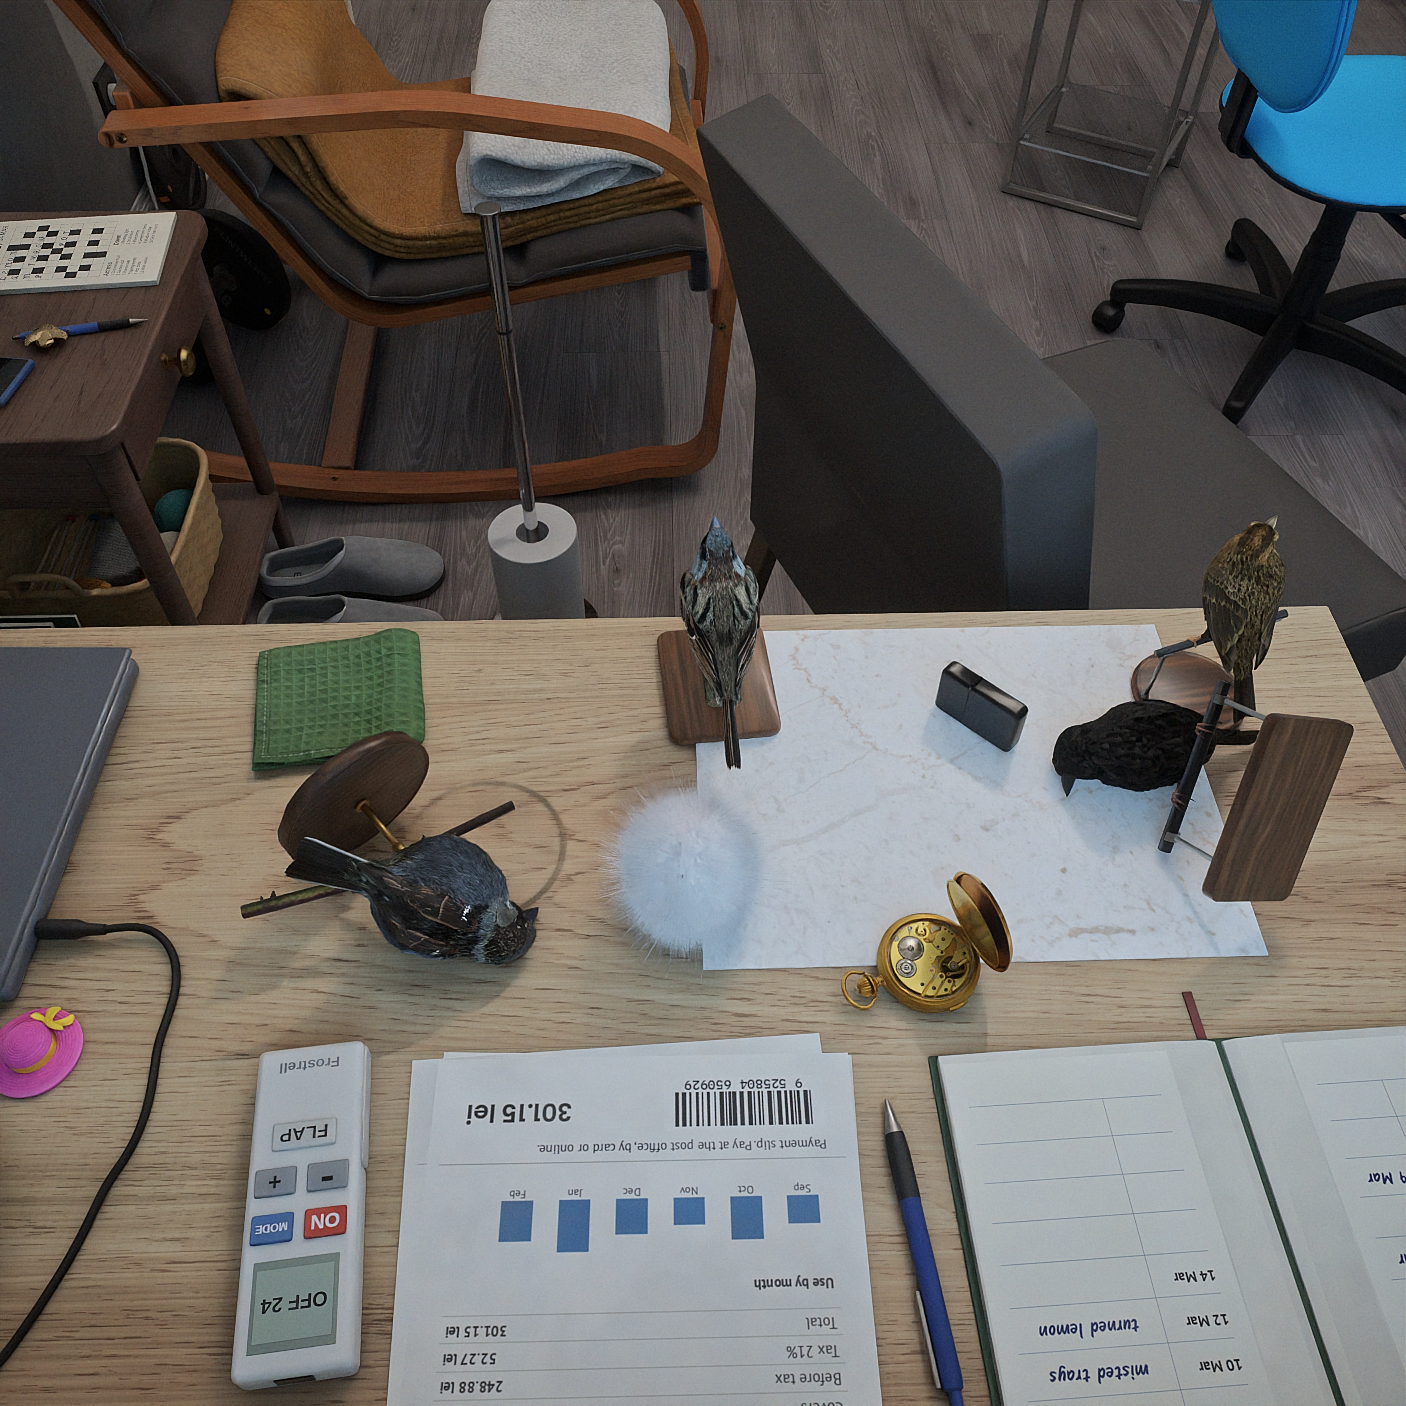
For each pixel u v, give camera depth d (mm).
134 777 744
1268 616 706
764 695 778
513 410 1492
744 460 2070
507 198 1724
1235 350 2277
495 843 717
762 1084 627
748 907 648
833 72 2959
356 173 1729
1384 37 3116
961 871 648
